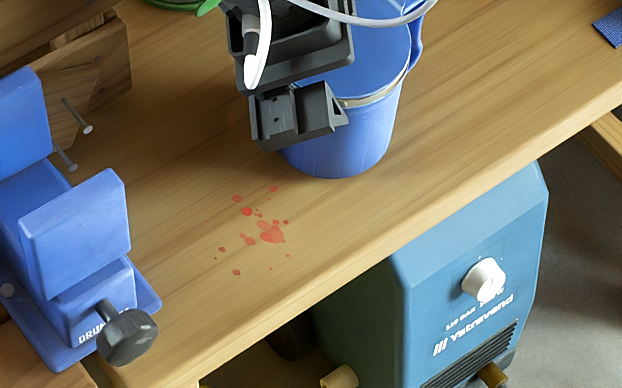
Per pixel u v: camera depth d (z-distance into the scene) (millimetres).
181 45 1025
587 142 1802
